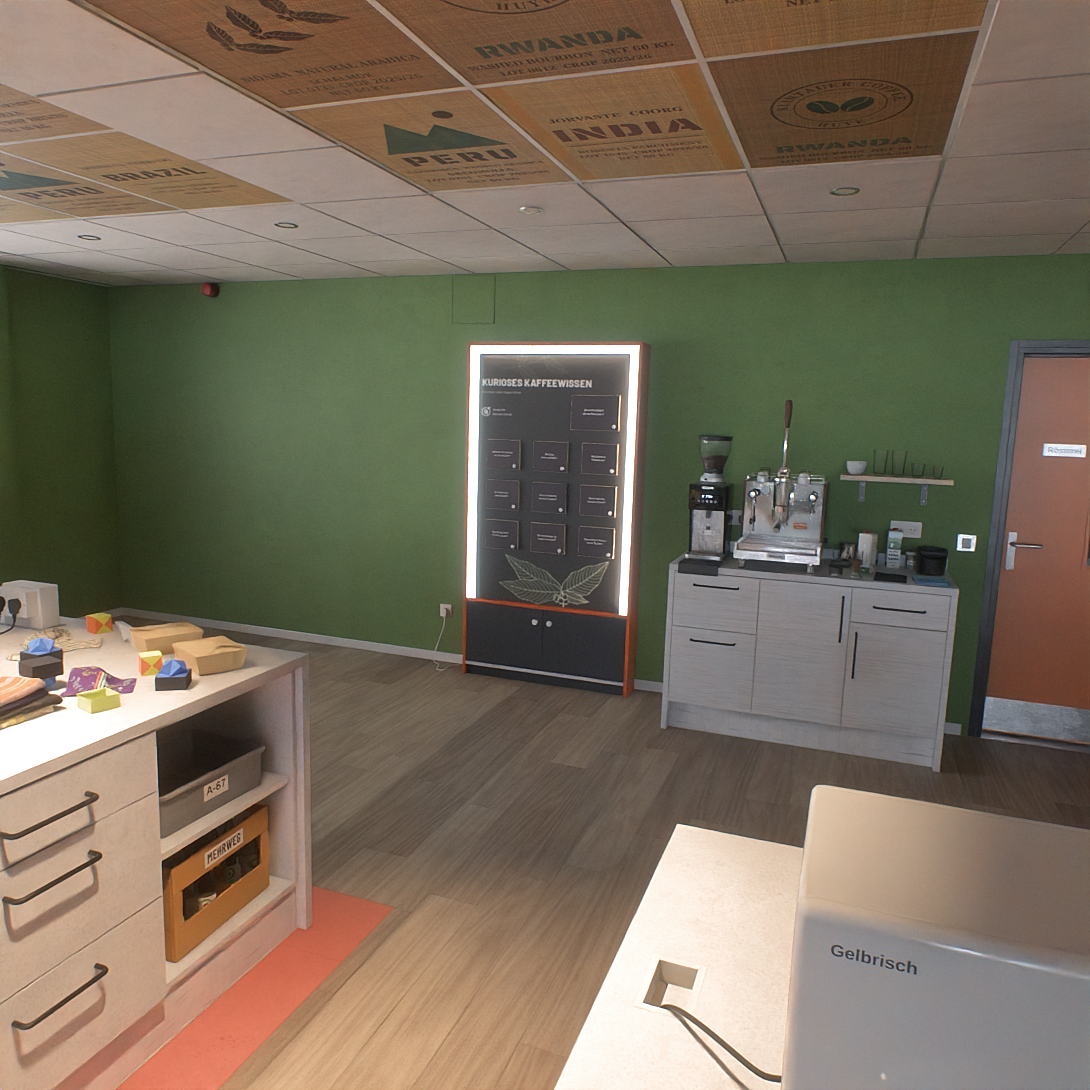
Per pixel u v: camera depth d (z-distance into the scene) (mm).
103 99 2407
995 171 2823
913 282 4337
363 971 2468
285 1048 2160
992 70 2033
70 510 6077
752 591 4239
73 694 2114
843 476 4390
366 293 5465
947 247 4019
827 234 3831
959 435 4354
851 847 770
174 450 6195
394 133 2660
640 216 3603
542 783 3778
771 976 1123
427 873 3008
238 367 5897
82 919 1849
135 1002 2013
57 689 2162
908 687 4035
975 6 1749
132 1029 2050
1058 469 4311
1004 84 2113
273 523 5964
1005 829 814
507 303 5133
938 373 4351
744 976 1121
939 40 1908
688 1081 939
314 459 5772
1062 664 4420
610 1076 943
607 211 3531
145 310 6122
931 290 4313
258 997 2345
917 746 4103
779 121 2451
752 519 4379
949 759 4194
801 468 4651
